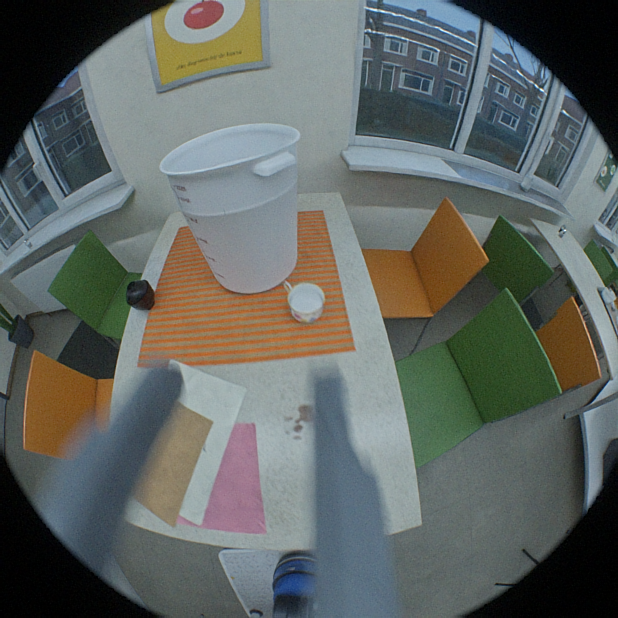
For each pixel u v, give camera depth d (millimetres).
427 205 1161
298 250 741
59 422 453
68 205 766
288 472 417
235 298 642
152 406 70
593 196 782
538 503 666
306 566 476
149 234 1104
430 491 901
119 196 764
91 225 910
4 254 697
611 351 497
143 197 895
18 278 837
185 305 630
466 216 1223
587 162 554
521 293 876
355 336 585
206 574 603
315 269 698
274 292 653
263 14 296
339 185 1042
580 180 723
